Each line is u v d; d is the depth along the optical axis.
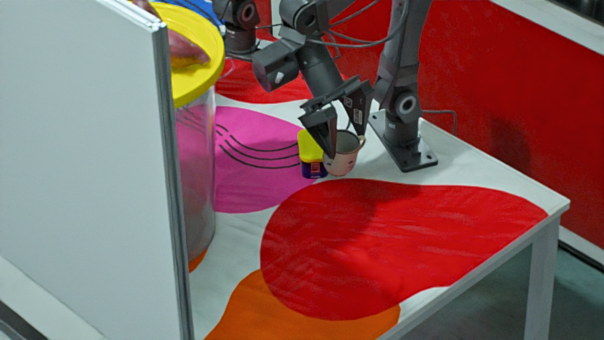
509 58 3.748
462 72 3.896
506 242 2.786
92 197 2.219
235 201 2.892
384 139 3.007
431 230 2.816
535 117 3.774
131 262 2.221
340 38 4.198
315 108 2.764
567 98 3.664
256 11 3.210
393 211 2.861
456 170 2.953
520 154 3.874
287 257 2.766
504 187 2.910
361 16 4.090
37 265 2.466
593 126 3.642
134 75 1.979
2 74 2.253
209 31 2.654
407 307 2.659
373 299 2.676
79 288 2.389
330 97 2.737
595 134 3.649
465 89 3.917
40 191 2.336
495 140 3.920
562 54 3.611
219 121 3.091
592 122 3.639
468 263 2.744
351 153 2.786
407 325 2.674
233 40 3.241
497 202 2.875
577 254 3.917
